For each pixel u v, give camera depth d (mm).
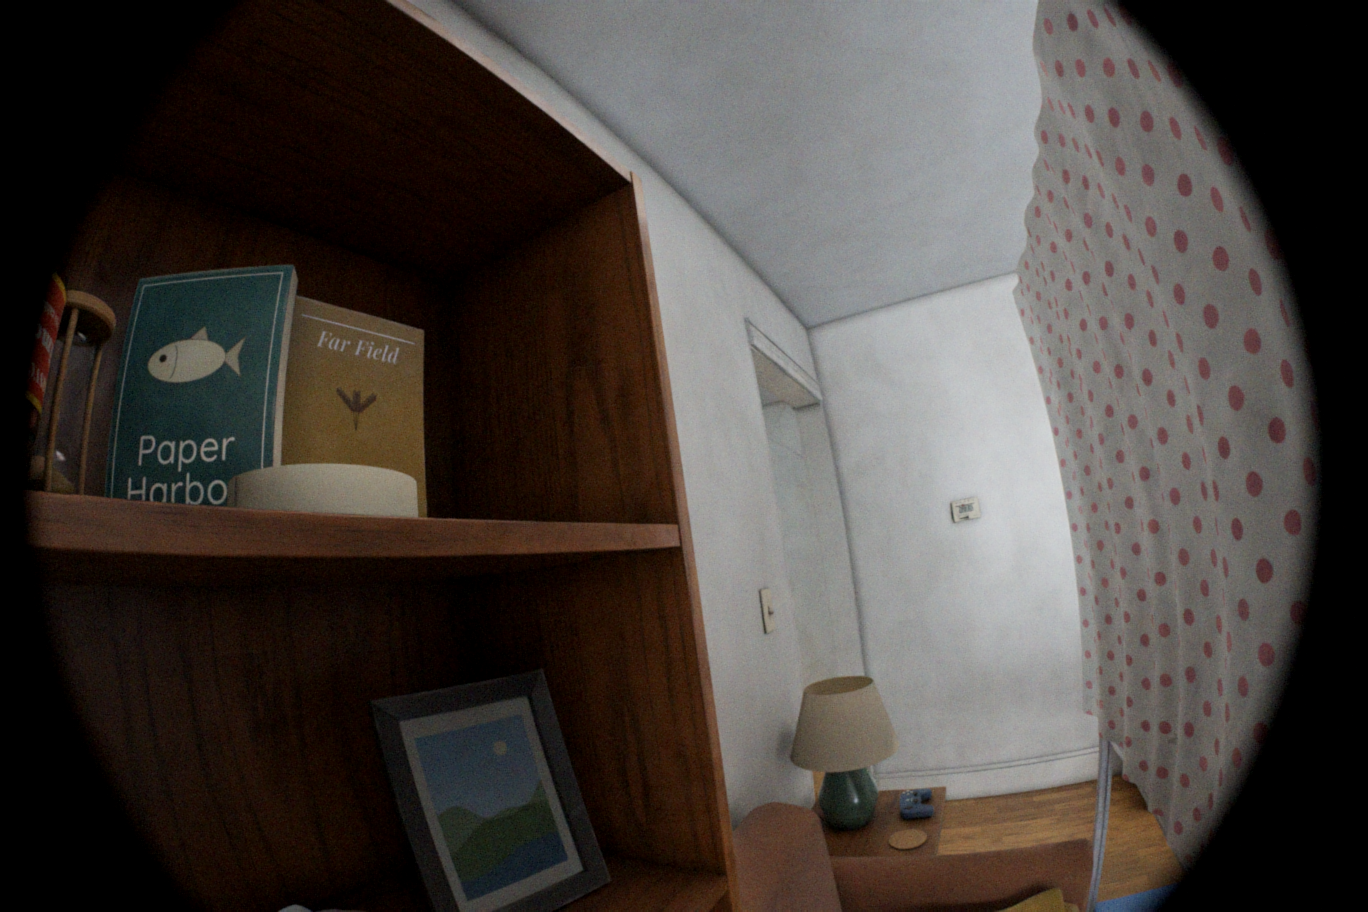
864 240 1890
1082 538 944
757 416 1696
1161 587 515
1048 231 705
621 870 422
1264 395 240
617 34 921
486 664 559
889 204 1655
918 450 2380
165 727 267
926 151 1366
